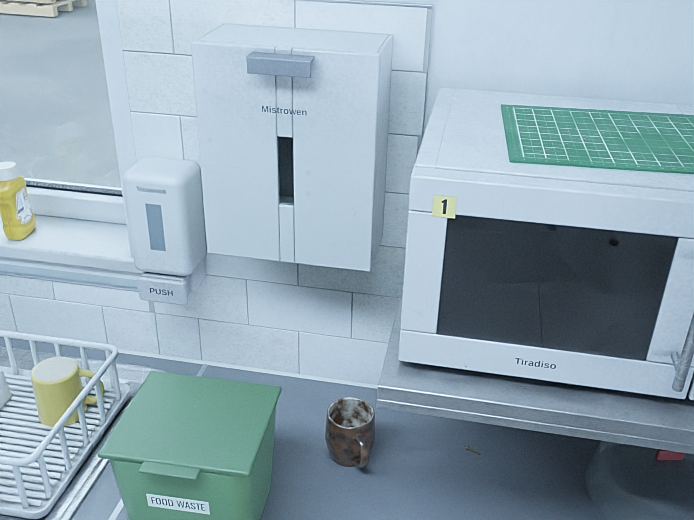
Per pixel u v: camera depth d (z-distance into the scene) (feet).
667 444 2.887
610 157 2.855
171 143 4.205
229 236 3.899
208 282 4.612
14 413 4.447
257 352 4.800
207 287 4.632
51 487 3.870
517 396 2.992
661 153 2.903
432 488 3.999
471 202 2.699
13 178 4.700
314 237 3.803
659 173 2.742
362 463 3.939
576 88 3.668
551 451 4.267
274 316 4.638
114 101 4.189
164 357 4.960
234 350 4.829
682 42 3.480
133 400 3.645
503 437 4.360
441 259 2.834
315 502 3.896
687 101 3.598
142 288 4.319
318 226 3.768
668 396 2.926
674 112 3.396
